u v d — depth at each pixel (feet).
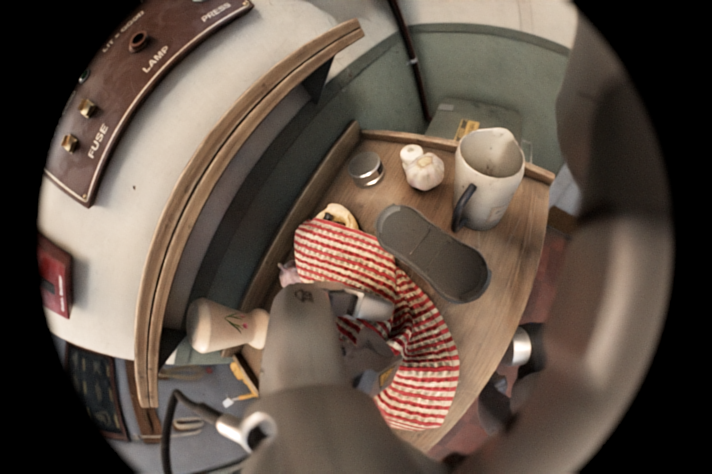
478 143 0.589
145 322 0.285
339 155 1.216
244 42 0.454
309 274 0.921
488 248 0.728
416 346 0.652
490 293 0.663
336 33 0.411
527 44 0.568
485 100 1.505
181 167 0.545
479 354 0.591
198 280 0.766
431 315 0.710
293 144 0.965
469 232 0.791
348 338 0.628
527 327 0.883
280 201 1.057
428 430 0.528
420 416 0.459
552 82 0.702
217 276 0.871
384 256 0.855
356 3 0.655
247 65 0.542
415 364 0.546
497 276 0.672
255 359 1.030
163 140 0.427
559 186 1.622
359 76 1.072
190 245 0.696
